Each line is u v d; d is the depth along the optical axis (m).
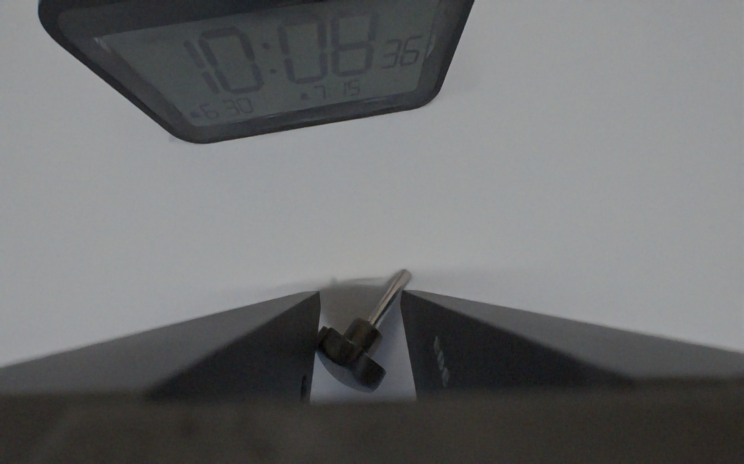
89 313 0.124
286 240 0.130
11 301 0.125
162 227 0.132
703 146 0.138
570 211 0.132
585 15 0.154
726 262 0.126
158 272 0.128
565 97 0.144
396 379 0.118
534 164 0.137
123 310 0.124
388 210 0.132
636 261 0.127
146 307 0.124
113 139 0.141
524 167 0.136
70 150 0.140
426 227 0.131
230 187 0.135
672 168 0.136
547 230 0.130
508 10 0.155
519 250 0.128
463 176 0.136
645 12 0.154
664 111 0.142
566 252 0.128
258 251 0.129
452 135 0.140
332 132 0.141
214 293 0.125
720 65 0.147
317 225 0.131
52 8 0.072
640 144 0.138
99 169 0.138
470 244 0.129
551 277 0.126
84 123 0.143
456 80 0.146
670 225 0.130
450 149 0.139
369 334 0.103
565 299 0.124
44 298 0.126
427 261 0.127
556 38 0.151
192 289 0.126
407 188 0.135
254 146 0.140
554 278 0.125
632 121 0.141
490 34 0.152
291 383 0.062
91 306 0.125
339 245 0.129
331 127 0.141
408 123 0.142
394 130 0.141
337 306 0.124
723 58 0.148
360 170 0.137
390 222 0.131
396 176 0.136
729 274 0.125
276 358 0.050
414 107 0.141
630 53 0.149
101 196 0.135
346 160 0.138
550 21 0.153
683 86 0.144
